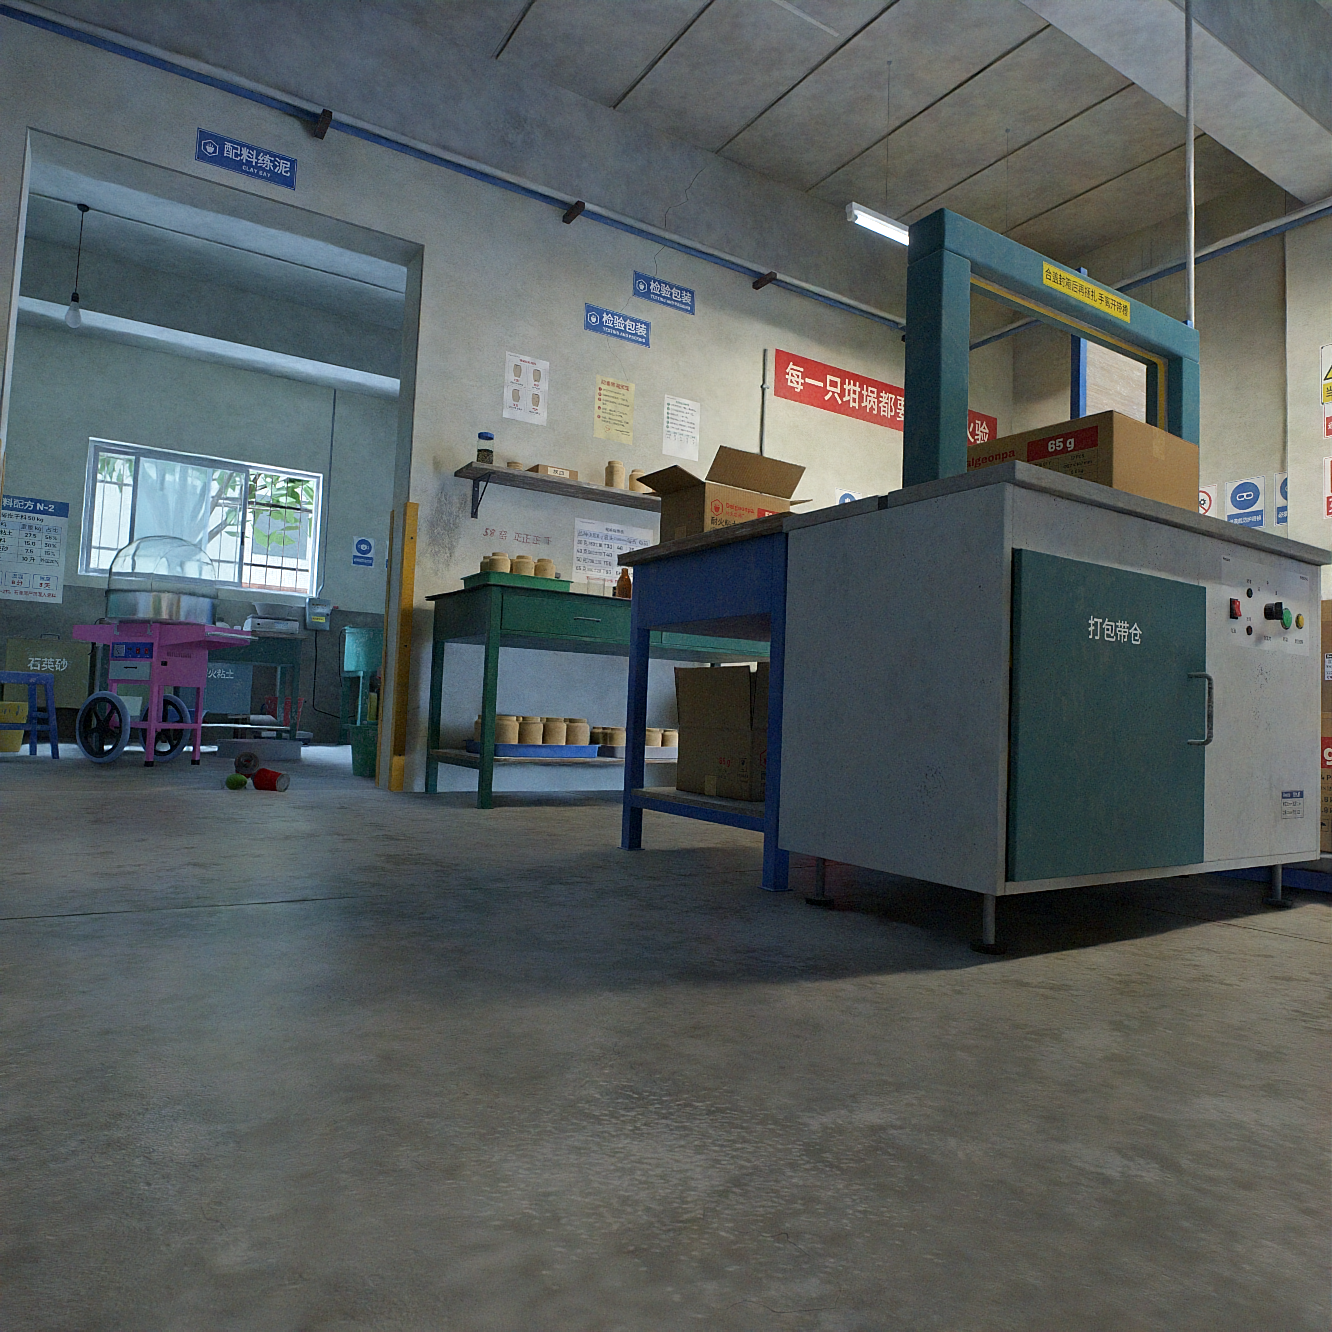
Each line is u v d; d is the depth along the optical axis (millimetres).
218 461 7947
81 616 7308
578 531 4281
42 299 5805
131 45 3237
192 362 7778
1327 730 2061
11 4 3048
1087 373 2536
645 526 4477
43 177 5082
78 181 5114
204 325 6306
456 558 3967
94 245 5848
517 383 4136
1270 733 1850
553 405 4230
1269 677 1853
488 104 4093
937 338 1677
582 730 3588
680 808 2219
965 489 1488
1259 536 1806
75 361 7323
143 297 6110
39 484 7177
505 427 4101
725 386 4754
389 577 4009
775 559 1971
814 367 5080
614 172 4432
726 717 2252
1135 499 1577
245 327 6446
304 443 8250
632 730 2434
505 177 3993
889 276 5413
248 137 3556
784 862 1926
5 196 3132
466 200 4028
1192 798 1659
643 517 4472
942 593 1515
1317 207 3947
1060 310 1912
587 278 4340
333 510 8372
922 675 1540
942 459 1664
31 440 7154
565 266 4279
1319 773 1962
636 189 4496
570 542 4259
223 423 7897
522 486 4095
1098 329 1990
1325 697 2439
